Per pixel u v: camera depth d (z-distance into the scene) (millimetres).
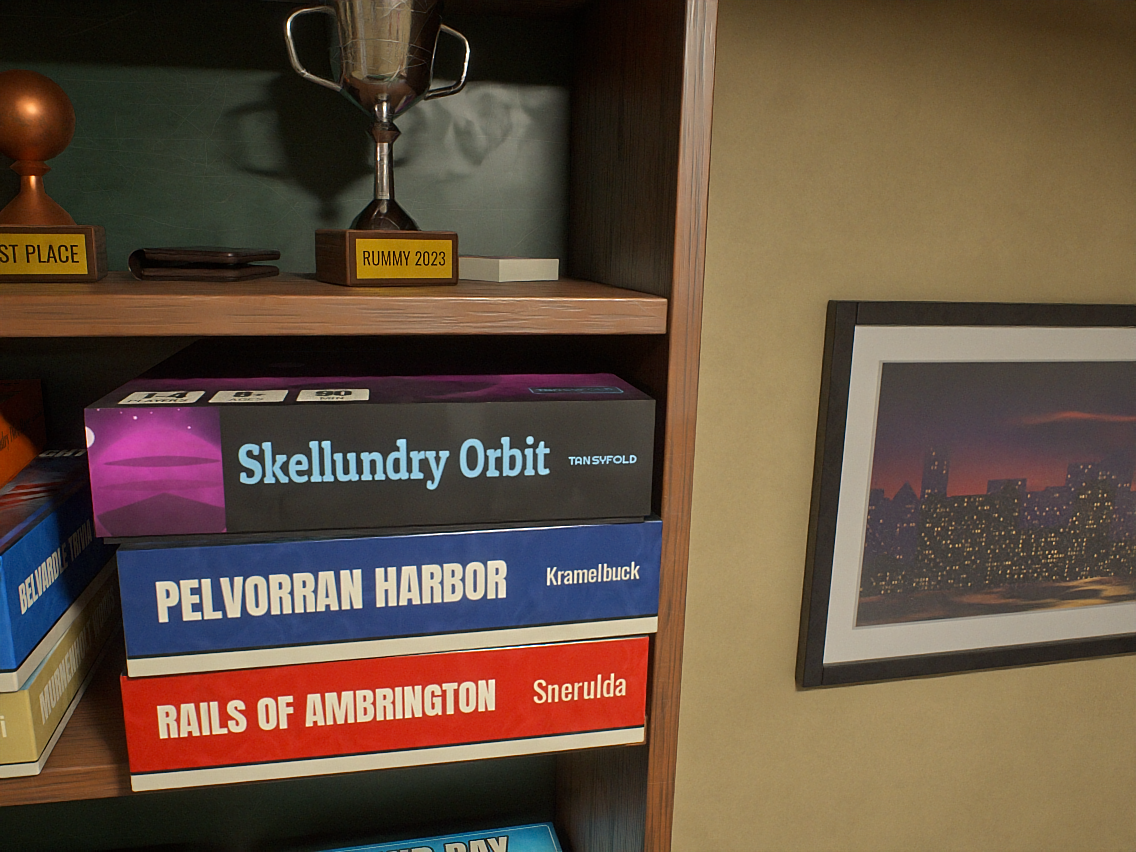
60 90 539
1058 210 884
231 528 460
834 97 807
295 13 527
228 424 449
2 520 510
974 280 880
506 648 509
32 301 444
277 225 713
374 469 469
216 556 457
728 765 940
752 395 853
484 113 729
